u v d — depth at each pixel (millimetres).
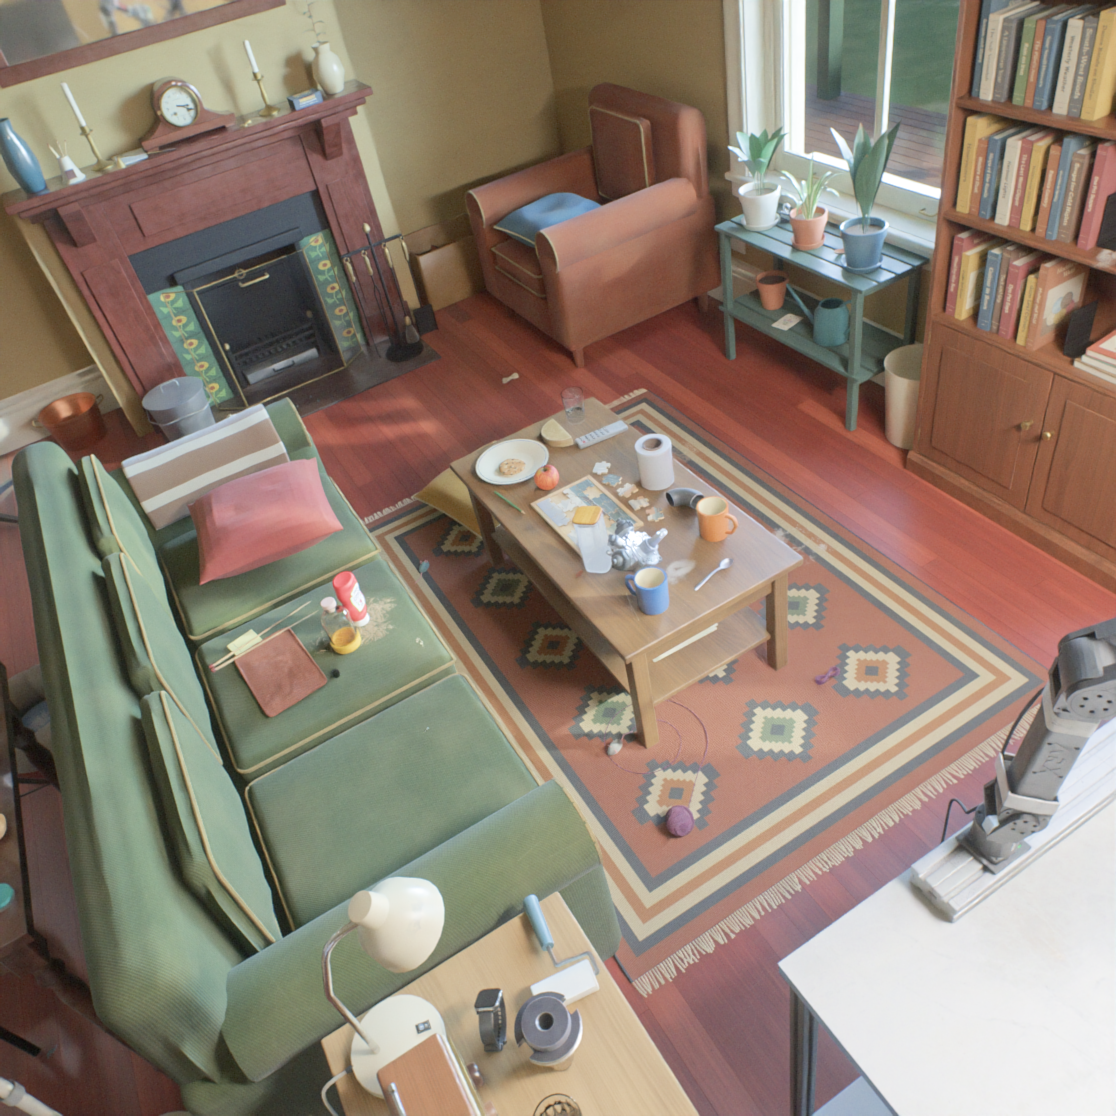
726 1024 1953
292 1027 1500
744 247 3977
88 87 3497
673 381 3860
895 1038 1155
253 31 3669
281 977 1519
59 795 2743
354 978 1532
